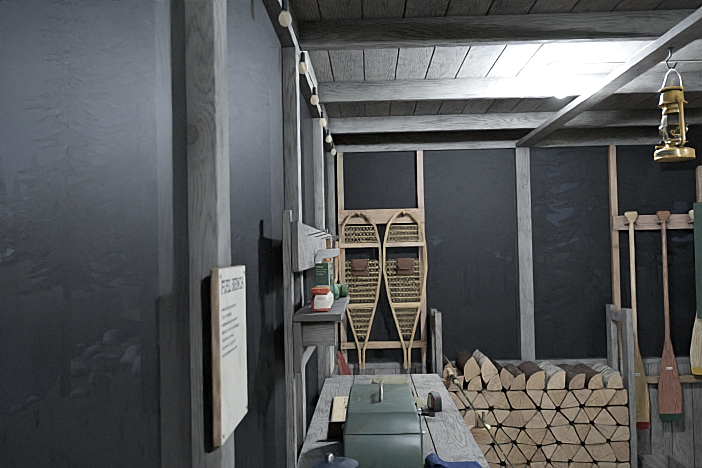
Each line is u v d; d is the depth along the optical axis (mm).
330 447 2072
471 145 4483
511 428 4047
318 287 1841
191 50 1001
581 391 4047
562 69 2856
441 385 2976
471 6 2174
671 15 2245
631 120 3890
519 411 4051
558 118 3486
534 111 3883
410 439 1751
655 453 4402
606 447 4039
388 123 3928
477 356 4289
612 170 4452
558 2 2156
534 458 4046
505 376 4052
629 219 4362
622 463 4032
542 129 3803
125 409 9400
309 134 3340
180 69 1001
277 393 2149
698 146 4245
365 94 3101
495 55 2734
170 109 1000
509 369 4283
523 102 3635
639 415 4332
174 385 989
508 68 2937
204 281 992
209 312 991
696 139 4179
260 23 1943
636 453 4032
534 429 4038
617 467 4032
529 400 4047
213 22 1001
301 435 2144
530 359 4438
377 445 1753
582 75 3076
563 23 2255
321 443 2118
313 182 3334
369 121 3931
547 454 4038
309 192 3333
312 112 3200
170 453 987
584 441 4035
